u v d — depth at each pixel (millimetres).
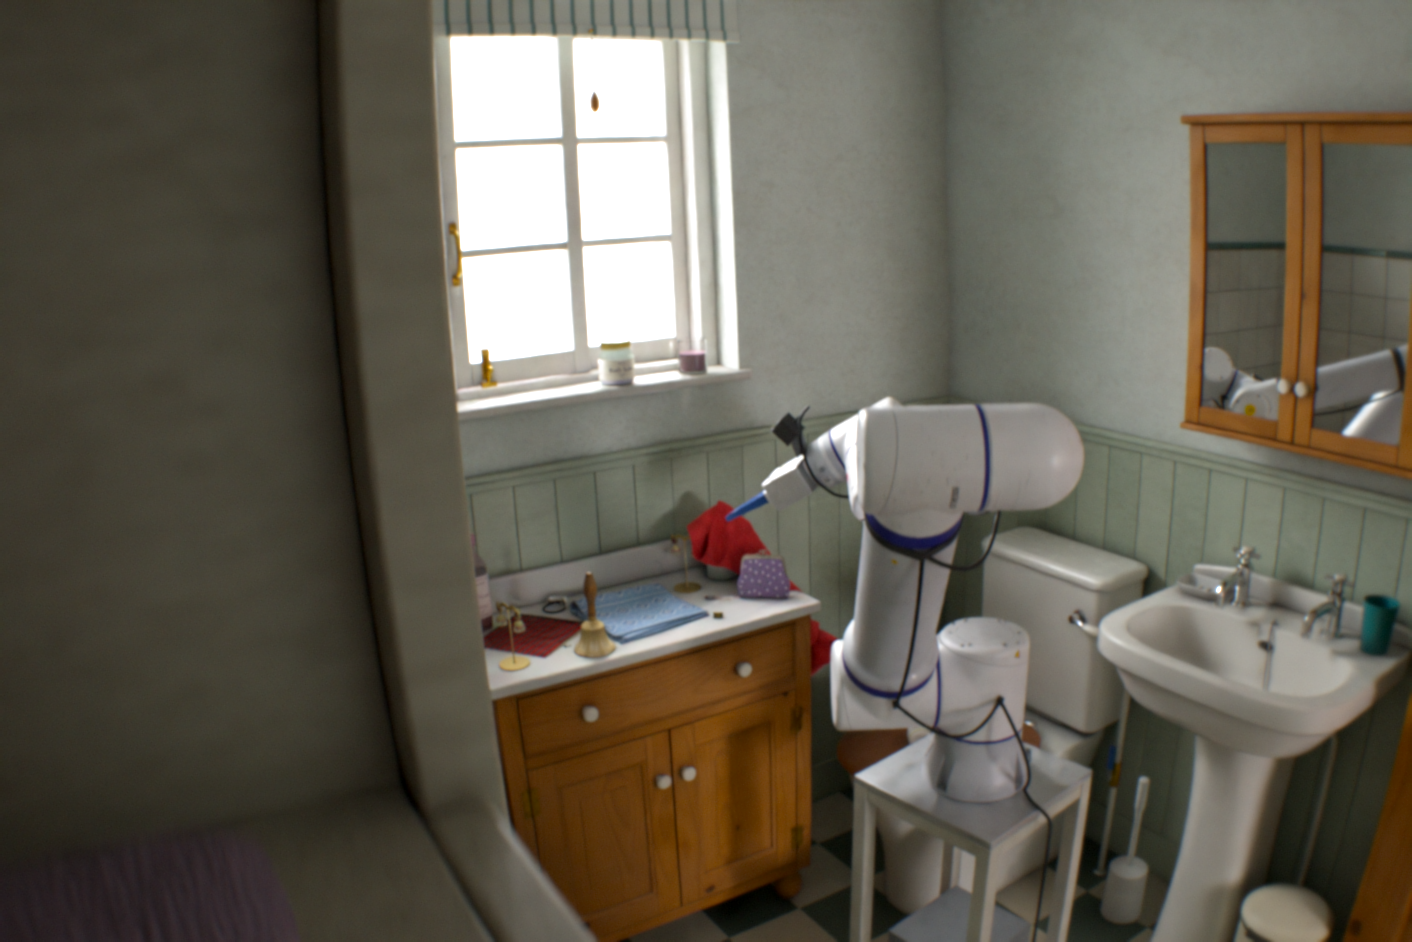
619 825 2051
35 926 94
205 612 198
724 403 2415
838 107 2413
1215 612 1926
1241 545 2010
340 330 199
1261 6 1727
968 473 1203
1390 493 1692
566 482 2233
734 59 2245
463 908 180
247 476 198
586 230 2323
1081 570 2216
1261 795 1797
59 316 172
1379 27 1519
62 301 171
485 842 202
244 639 203
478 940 171
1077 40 2156
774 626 2147
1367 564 1743
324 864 193
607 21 2053
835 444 1914
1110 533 2336
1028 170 2378
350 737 220
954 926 1882
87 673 186
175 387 187
